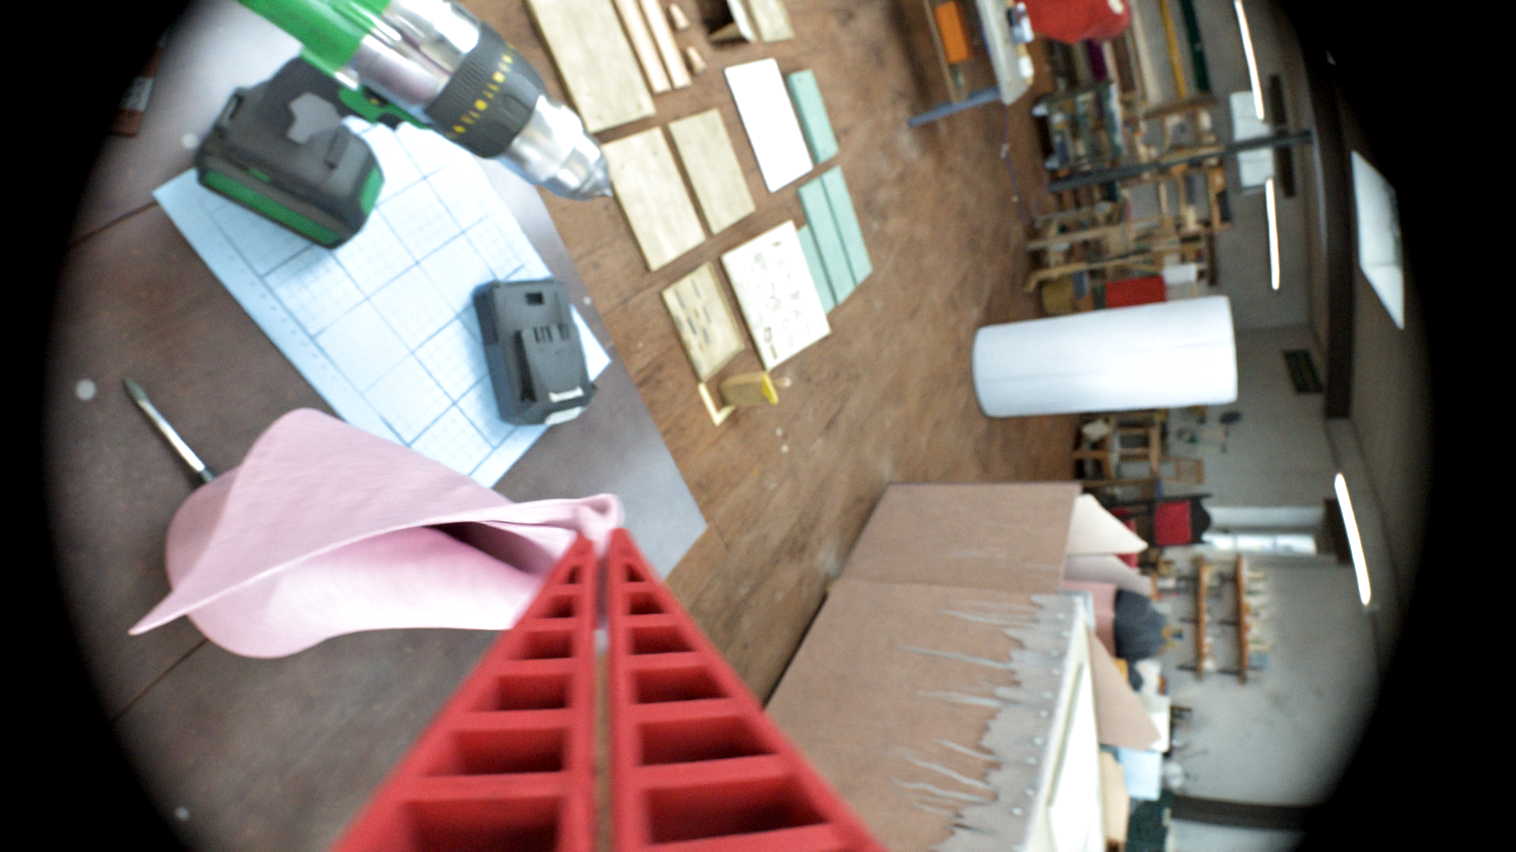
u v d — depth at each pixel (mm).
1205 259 8171
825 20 2579
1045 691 1571
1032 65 6678
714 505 1822
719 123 1908
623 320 1577
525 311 484
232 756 331
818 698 1866
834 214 2485
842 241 2534
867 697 1801
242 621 250
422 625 175
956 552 2238
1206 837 3513
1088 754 1763
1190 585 5298
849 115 2692
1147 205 8224
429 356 454
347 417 405
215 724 327
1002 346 3789
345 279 407
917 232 3251
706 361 1819
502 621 148
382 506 163
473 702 76
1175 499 4417
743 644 1897
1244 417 6870
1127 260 4761
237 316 354
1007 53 2977
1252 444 6442
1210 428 6973
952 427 3514
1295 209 7196
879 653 1929
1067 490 2287
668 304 1688
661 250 1674
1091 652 1930
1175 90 7257
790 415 2175
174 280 325
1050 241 5209
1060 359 3557
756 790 68
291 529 165
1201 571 5130
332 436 219
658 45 1706
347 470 190
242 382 356
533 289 491
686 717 77
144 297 312
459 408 471
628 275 1599
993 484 2499
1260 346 7917
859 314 2648
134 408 307
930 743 1590
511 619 146
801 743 1747
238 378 354
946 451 3414
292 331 379
